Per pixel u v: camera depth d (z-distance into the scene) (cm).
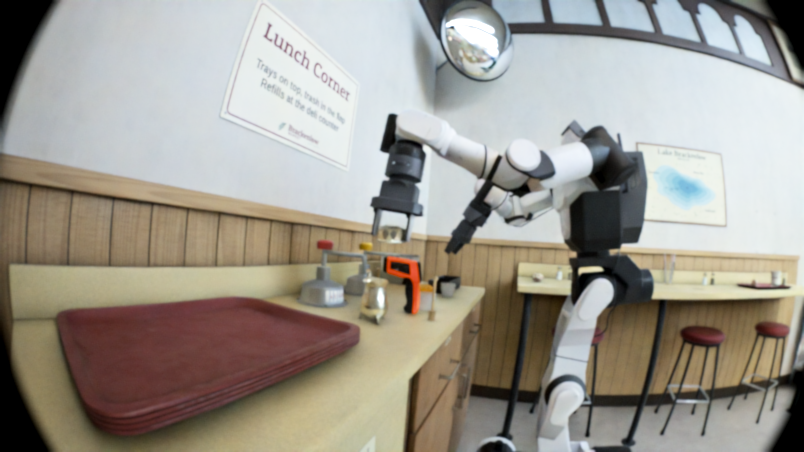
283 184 85.5
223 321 44.7
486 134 208.7
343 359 42.5
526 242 192.3
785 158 108.4
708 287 124.2
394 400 46.2
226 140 64.1
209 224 61.0
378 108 139.5
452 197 214.6
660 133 161.7
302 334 45.8
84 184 30.8
